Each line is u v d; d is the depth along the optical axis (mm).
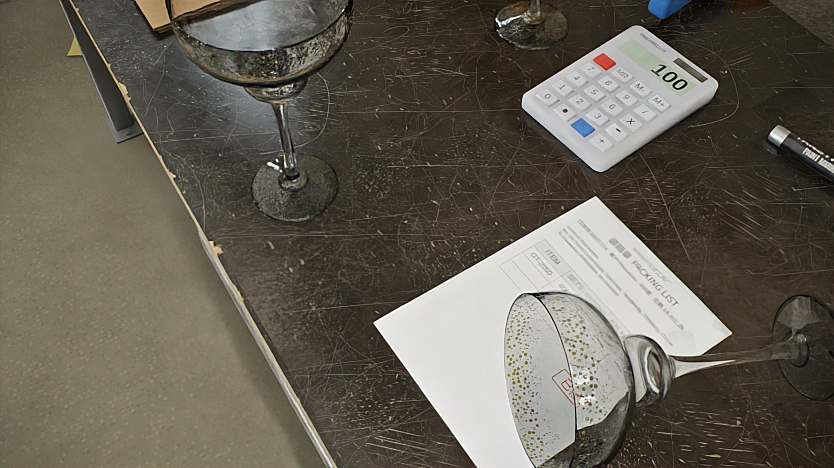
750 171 665
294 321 578
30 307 1496
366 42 749
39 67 1861
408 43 749
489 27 763
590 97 690
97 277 1535
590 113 678
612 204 643
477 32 759
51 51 1893
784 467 521
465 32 759
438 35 756
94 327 1473
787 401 548
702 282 602
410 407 542
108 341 1457
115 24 759
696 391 551
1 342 1453
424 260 610
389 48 745
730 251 618
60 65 1866
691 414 541
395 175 657
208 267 1552
